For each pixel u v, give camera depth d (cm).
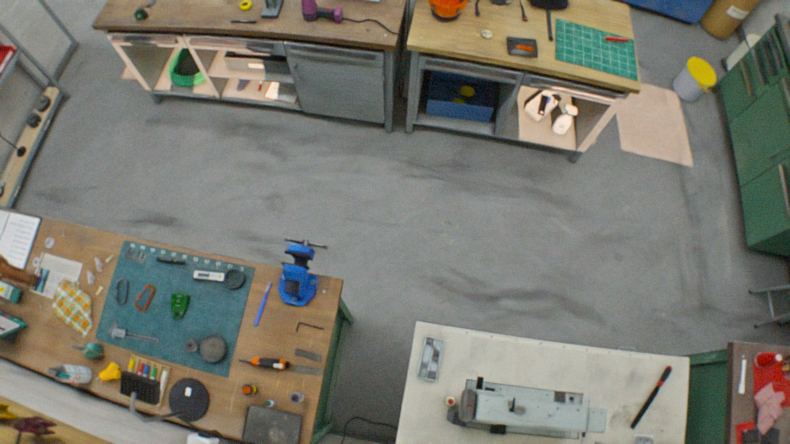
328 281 162.6
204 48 227.0
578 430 132.2
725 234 266.5
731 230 267.6
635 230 266.7
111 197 270.3
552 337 243.4
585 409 134.3
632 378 161.7
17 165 266.6
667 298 251.2
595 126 240.0
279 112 293.0
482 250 261.1
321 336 155.6
